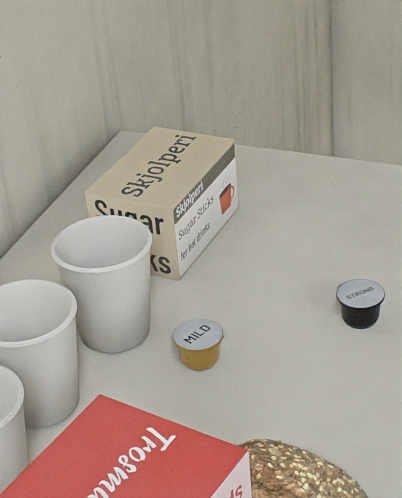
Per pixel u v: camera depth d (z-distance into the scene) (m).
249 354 0.787
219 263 0.888
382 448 0.695
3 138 0.904
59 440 0.495
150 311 0.840
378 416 0.721
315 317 0.818
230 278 0.869
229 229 0.930
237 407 0.740
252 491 0.618
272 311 0.828
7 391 0.665
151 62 1.160
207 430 0.723
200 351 0.758
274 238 0.913
